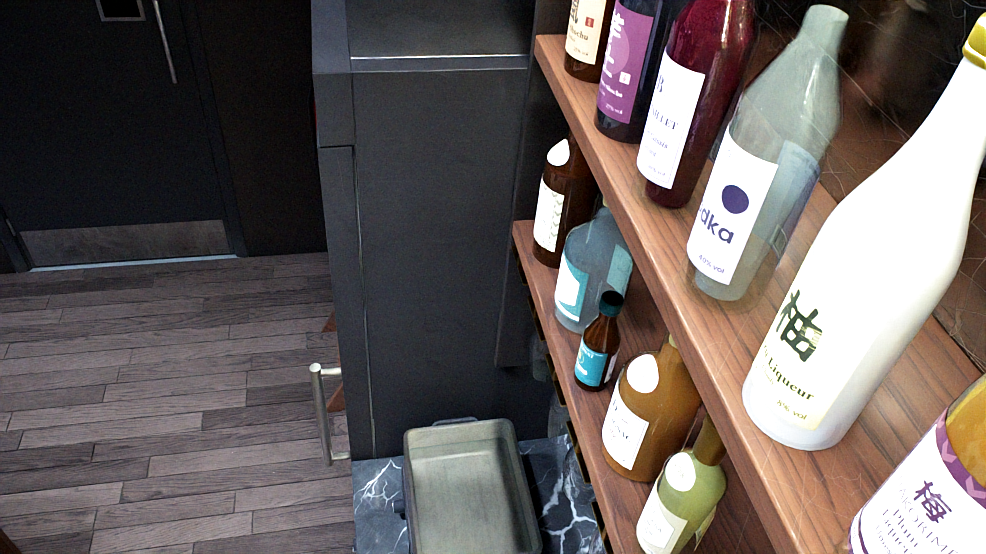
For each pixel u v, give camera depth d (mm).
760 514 489
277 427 2712
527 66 1017
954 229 379
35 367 2825
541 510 1544
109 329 2995
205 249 3318
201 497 2482
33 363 2838
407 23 1089
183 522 2412
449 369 1442
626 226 691
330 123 1014
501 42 1066
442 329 1356
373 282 1240
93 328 2992
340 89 982
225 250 3344
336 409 2771
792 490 479
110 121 2806
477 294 1309
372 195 1114
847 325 422
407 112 1026
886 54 646
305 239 3370
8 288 3118
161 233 3211
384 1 1141
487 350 1424
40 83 2651
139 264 3292
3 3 2440
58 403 2713
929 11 595
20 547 2306
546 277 1082
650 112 648
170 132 2887
